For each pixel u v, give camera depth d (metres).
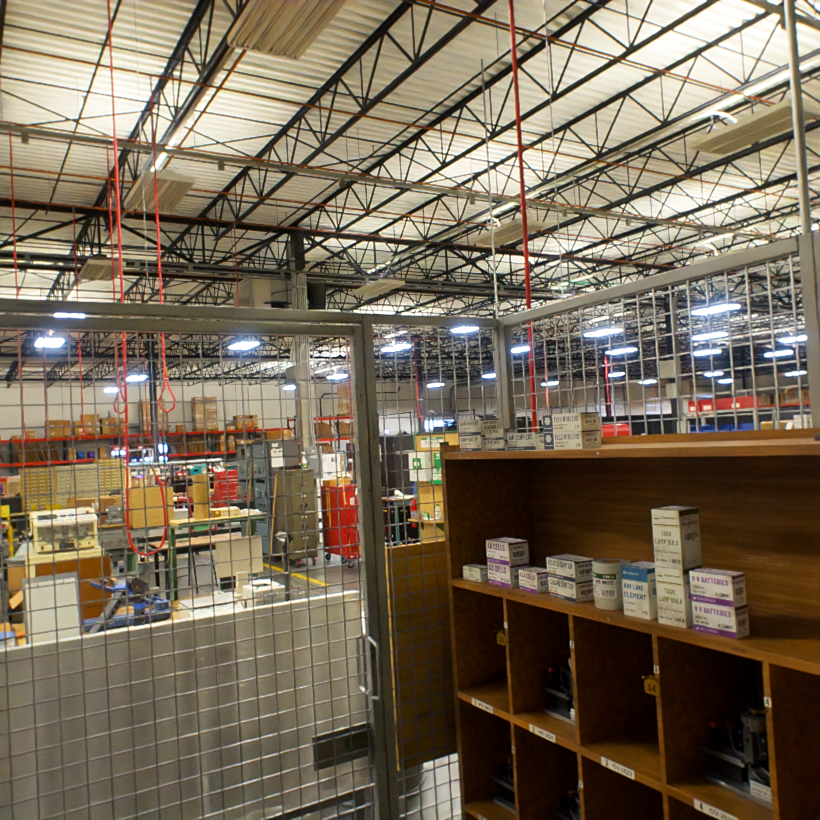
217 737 2.228
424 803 3.812
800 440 1.352
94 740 2.057
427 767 4.227
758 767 1.379
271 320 1.957
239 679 2.255
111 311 1.748
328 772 2.388
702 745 1.468
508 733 2.104
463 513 2.067
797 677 1.279
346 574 10.566
